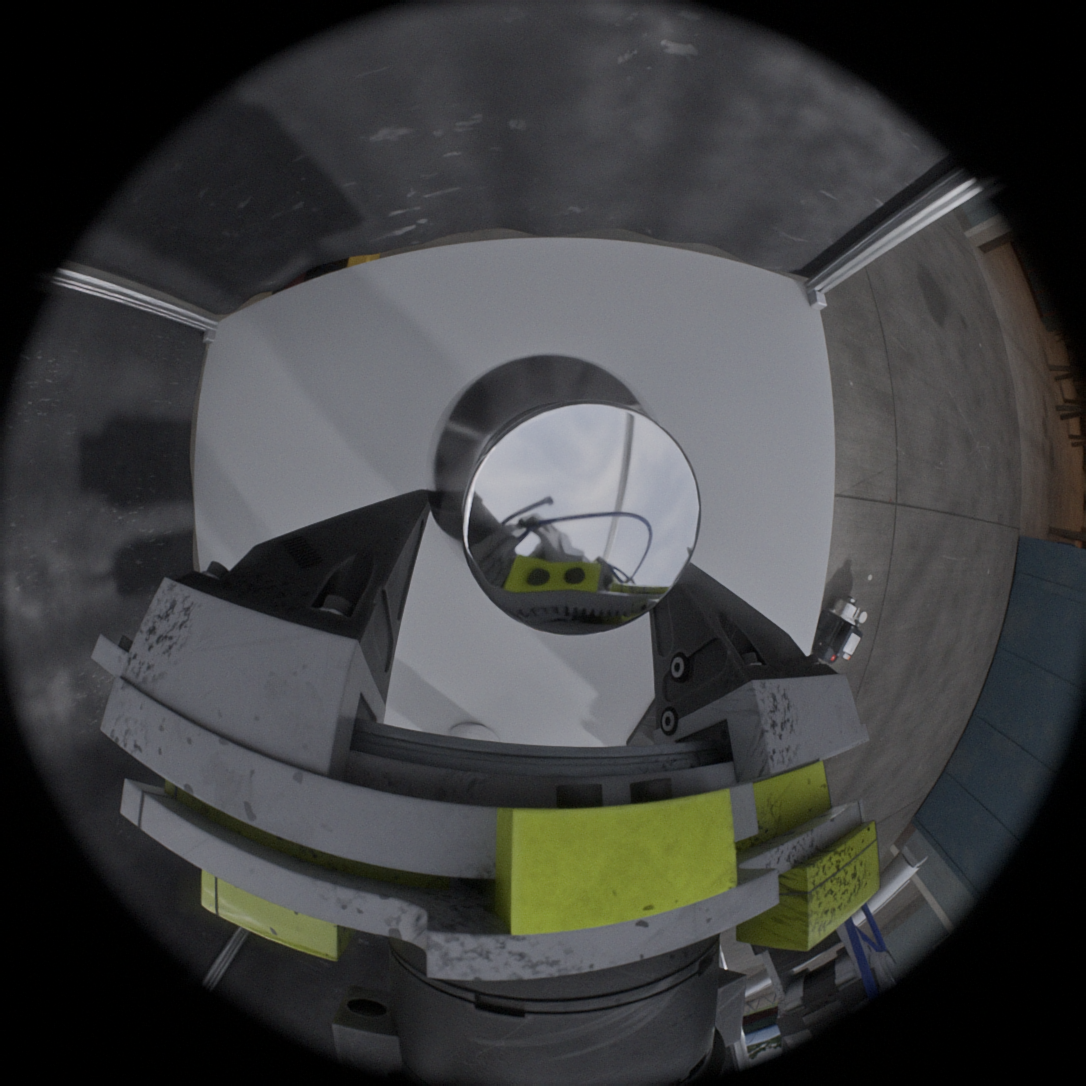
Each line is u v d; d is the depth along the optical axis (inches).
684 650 3.39
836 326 40.06
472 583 14.45
